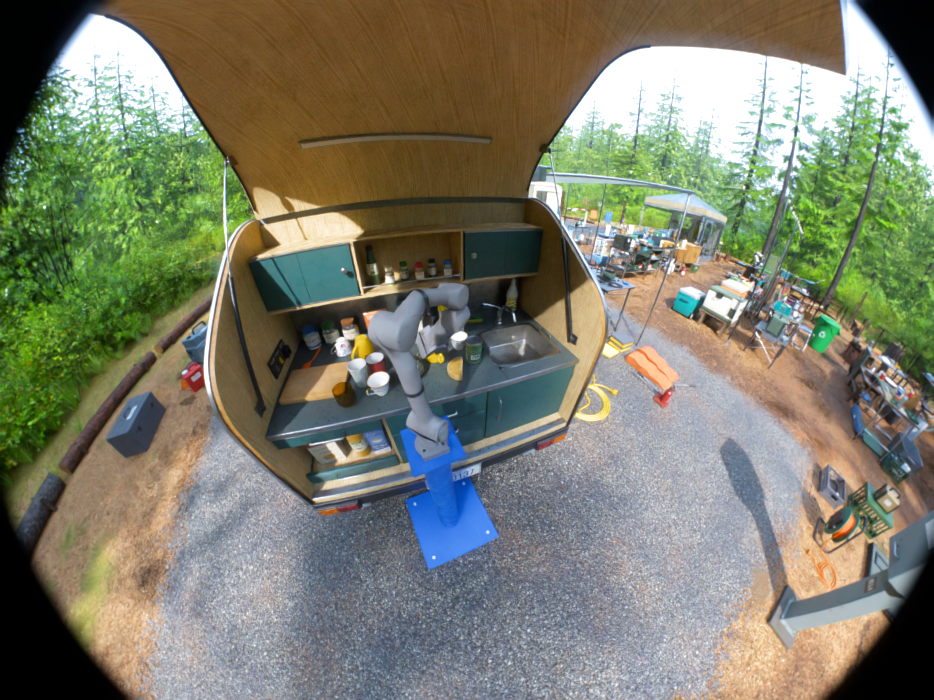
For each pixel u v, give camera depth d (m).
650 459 1.479
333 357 1.094
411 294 0.430
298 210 0.869
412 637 0.673
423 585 0.899
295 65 0.368
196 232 9.692
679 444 1.549
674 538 0.982
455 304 0.559
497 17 0.374
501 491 1.368
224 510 0.984
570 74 0.583
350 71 0.455
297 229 0.922
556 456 1.570
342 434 0.802
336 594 0.789
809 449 1.140
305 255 0.835
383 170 0.888
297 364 1.036
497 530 1.165
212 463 1.231
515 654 0.615
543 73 0.581
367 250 1.018
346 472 0.958
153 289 2.797
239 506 1.044
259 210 0.785
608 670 0.481
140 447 1.018
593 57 0.502
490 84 0.613
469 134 0.831
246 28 0.203
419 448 0.661
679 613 0.618
